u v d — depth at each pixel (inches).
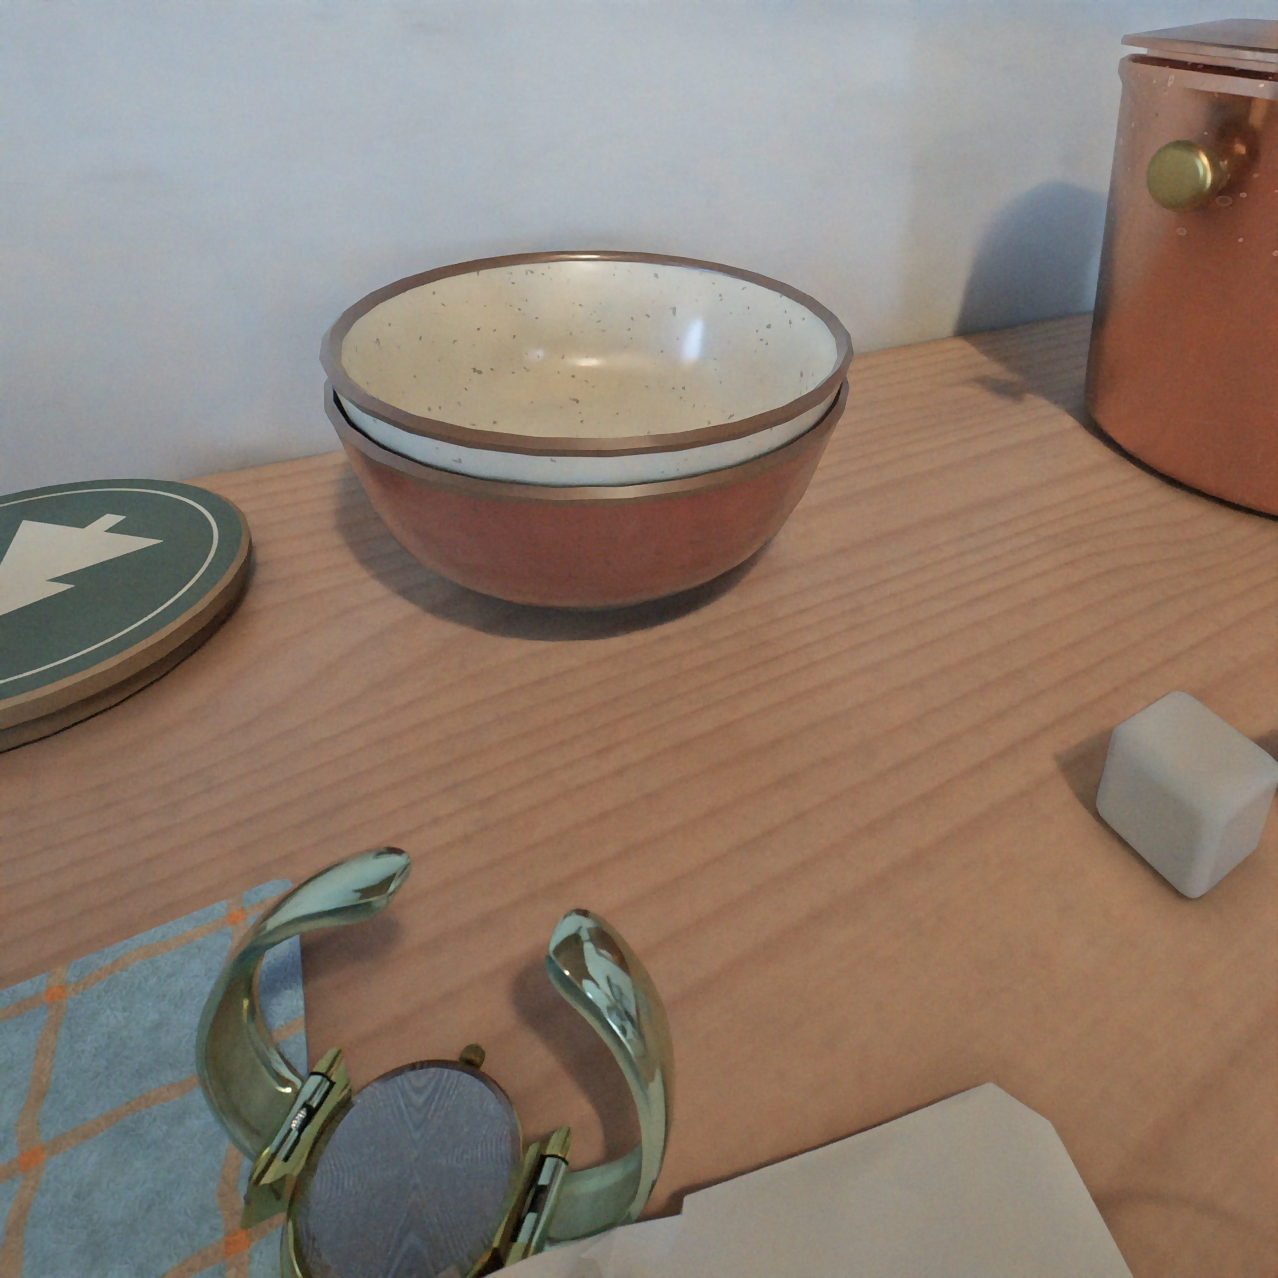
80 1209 4.82
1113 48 20.17
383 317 10.59
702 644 9.65
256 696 8.42
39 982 5.84
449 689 8.72
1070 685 9.58
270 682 8.60
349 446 8.37
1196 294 13.07
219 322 11.58
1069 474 14.12
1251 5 22.78
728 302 12.82
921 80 17.19
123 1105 5.26
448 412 11.28
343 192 11.96
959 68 17.66
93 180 10.39
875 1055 6.01
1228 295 12.69
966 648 9.99
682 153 14.70
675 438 7.86
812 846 7.46
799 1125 5.60
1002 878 7.35
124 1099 5.29
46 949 6.16
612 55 13.52
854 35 15.97
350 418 8.53
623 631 9.73
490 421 11.64
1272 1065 6.18
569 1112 5.55
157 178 10.74
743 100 15.06
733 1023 6.12
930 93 17.43
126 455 11.43
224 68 10.79
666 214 14.88
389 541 10.86
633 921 6.72
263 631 9.23
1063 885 7.34
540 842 7.27
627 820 7.53
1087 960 6.76
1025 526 12.53
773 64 15.19
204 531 9.73
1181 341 13.40
